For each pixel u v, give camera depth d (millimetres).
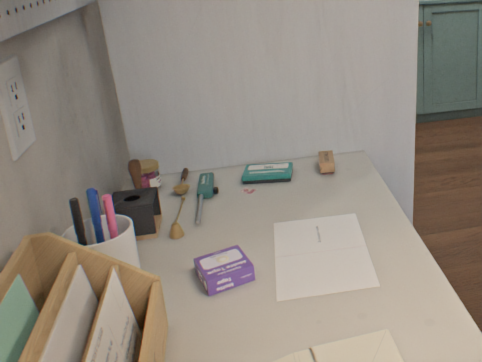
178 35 1044
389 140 1248
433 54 3624
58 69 837
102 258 631
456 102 3761
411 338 651
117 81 1048
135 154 1112
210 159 1156
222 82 1100
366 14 1121
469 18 3616
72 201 672
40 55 769
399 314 693
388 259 813
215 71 1088
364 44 1145
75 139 884
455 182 2840
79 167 889
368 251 835
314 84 1151
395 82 1196
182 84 1081
